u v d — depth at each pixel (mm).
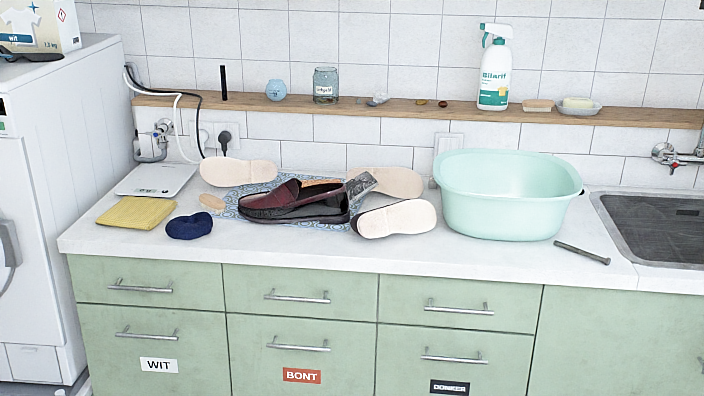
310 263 1496
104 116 1840
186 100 1911
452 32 1868
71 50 1688
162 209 1652
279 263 1505
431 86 1940
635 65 1855
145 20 1948
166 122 1927
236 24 1924
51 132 1578
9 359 1730
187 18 1932
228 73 1989
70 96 1655
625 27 1815
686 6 1778
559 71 1884
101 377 1743
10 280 1624
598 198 1787
